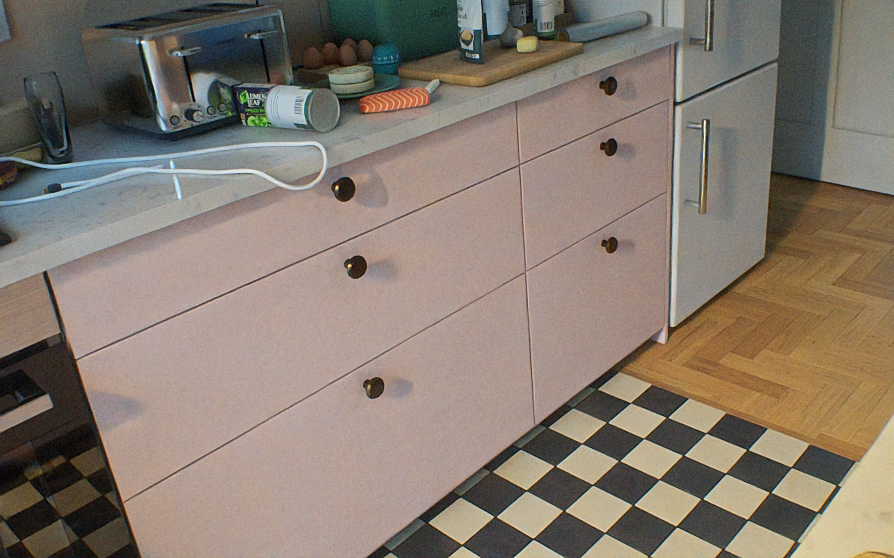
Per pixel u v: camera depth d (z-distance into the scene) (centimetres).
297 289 138.1
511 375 189.2
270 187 126.9
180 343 124.4
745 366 227.8
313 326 142.5
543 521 180.1
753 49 237.4
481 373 180.7
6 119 142.3
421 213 155.3
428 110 150.9
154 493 127.3
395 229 151.3
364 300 149.8
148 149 142.8
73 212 115.7
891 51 309.2
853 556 47.0
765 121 254.5
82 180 129.6
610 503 183.3
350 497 159.5
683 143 220.3
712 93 225.9
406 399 164.6
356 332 150.3
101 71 151.1
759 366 227.2
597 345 214.1
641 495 184.8
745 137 246.9
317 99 140.2
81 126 163.9
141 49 137.6
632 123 201.2
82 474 117.2
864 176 333.7
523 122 170.9
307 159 130.6
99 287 113.2
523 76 169.6
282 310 136.9
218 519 137.5
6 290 103.6
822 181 349.4
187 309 124.0
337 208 140.2
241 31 148.6
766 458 192.3
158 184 123.9
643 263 221.6
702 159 219.5
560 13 219.9
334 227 140.7
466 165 161.3
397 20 189.2
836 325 243.0
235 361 132.5
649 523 176.8
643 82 200.5
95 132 158.0
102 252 112.3
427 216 156.6
